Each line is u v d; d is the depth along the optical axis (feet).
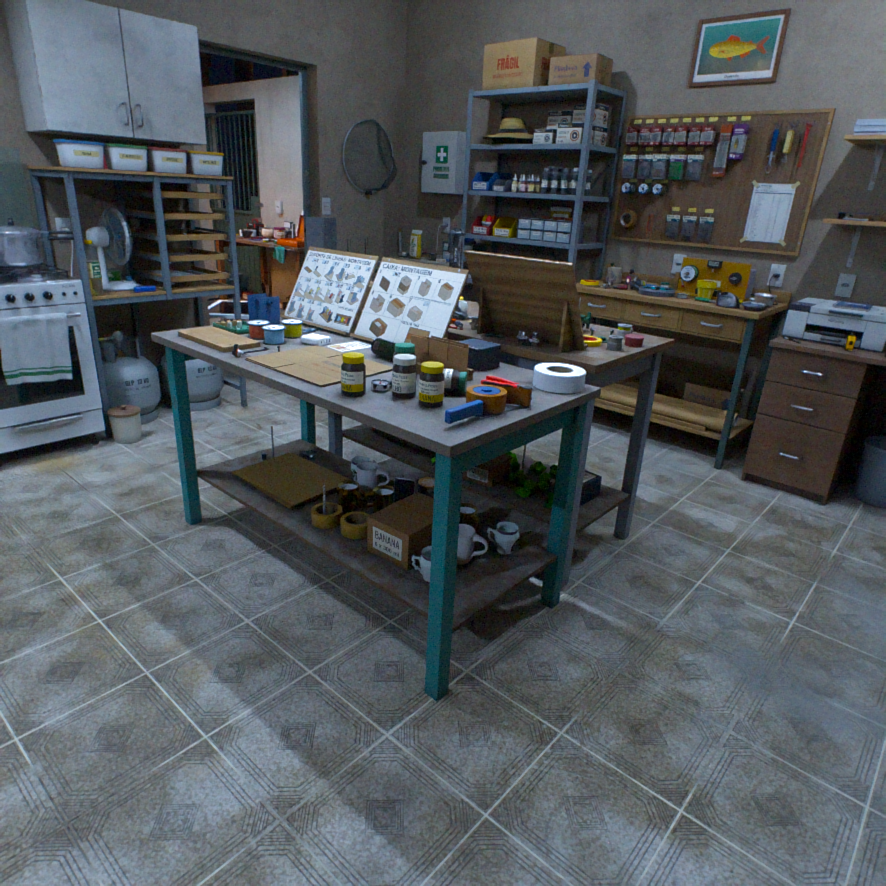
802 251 11.046
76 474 9.785
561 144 12.129
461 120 15.065
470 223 15.640
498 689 5.973
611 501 8.214
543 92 12.251
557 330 7.030
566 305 6.646
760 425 10.371
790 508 9.913
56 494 9.147
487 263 7.009
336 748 5.255
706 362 12.632
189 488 8.329
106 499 9.081
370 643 6.488
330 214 15.293
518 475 8.518
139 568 7.525
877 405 10.678
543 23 13.131
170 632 6.493
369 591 7.324
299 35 13.439
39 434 10.004
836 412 9.586
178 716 5.485
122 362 11.456
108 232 10.770
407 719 5.584
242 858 4.362
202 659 6.151
